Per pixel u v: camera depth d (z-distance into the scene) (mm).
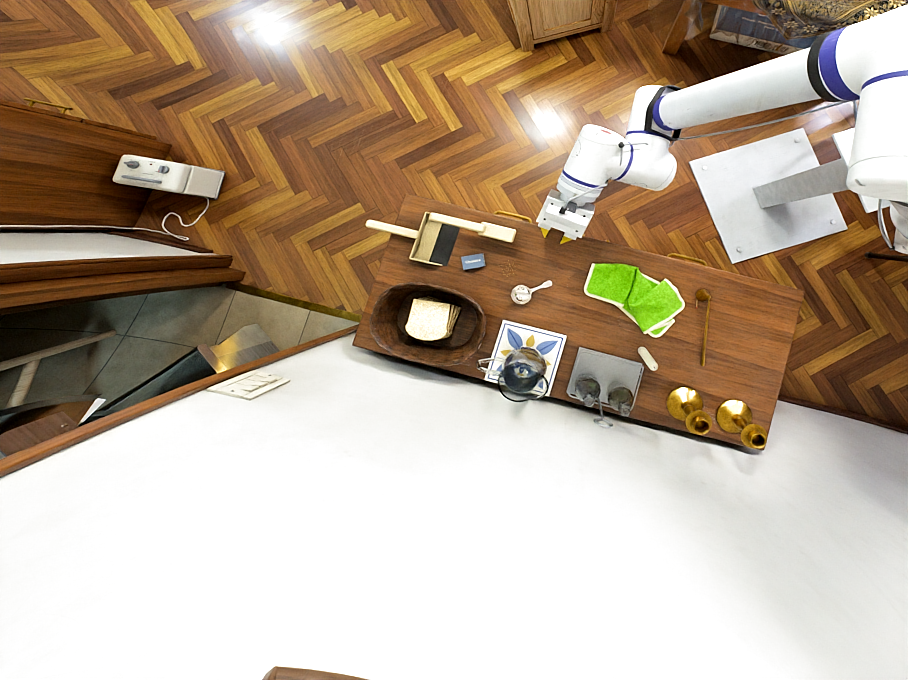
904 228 986
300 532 565
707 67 2184
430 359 1148
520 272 1243
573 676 493
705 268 1241
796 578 739
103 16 2229
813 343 2041
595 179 1056
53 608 506
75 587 518
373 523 600
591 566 621
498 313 1232
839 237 2091
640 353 1175
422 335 1171
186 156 2156
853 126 2147
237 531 558
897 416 2004
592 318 1228
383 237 2107
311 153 2153
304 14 2229
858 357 2032
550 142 2150
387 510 630
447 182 2133
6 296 1338
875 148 581
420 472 741
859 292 2064
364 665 461
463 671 471
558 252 1248
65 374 2056
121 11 2232
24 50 2209
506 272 1244
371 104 2177
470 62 2196
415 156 2148
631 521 749
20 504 605
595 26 2126
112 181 1979
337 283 2086
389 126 2164
